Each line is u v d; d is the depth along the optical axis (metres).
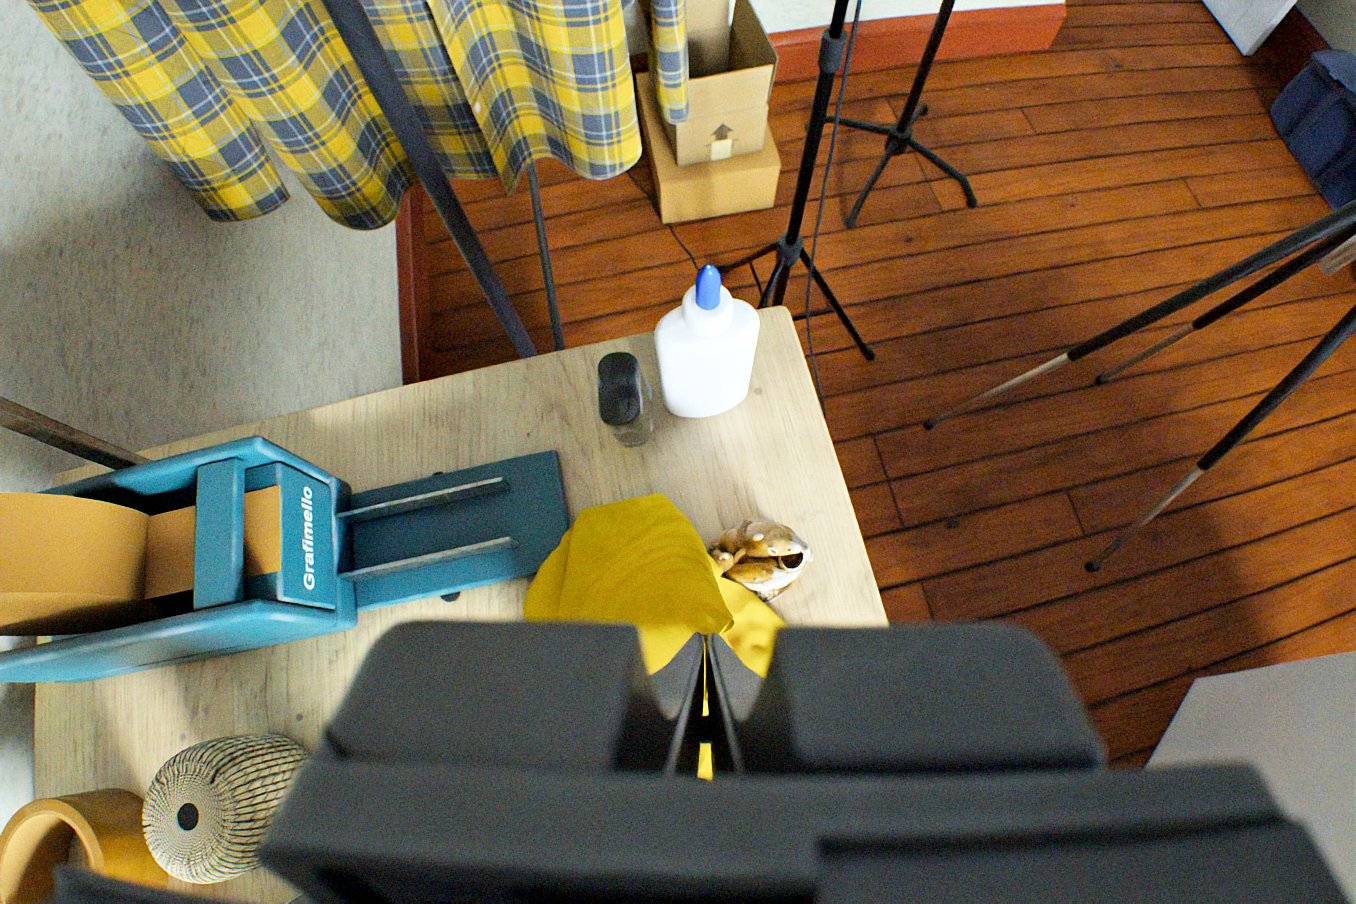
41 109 0.440
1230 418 1.300
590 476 0.389
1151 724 1.101
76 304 0.467
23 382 0.405
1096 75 1.659
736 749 0.069
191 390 0.603
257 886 0.315
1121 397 1.323
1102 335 0.866
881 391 1.341
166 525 0.300
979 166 1.543
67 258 0.462
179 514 0.302
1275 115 1.575
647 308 1.424
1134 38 1.719
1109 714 1.111
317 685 0.352
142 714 0.347
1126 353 1.358
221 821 0.263
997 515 1.245
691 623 0.161
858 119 1.604
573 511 0.382
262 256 0.784
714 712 0.108
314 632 0.337
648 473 0.389
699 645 0.131
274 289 0.802
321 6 0.486
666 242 1.484
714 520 0.378
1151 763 1.063
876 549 1.230
